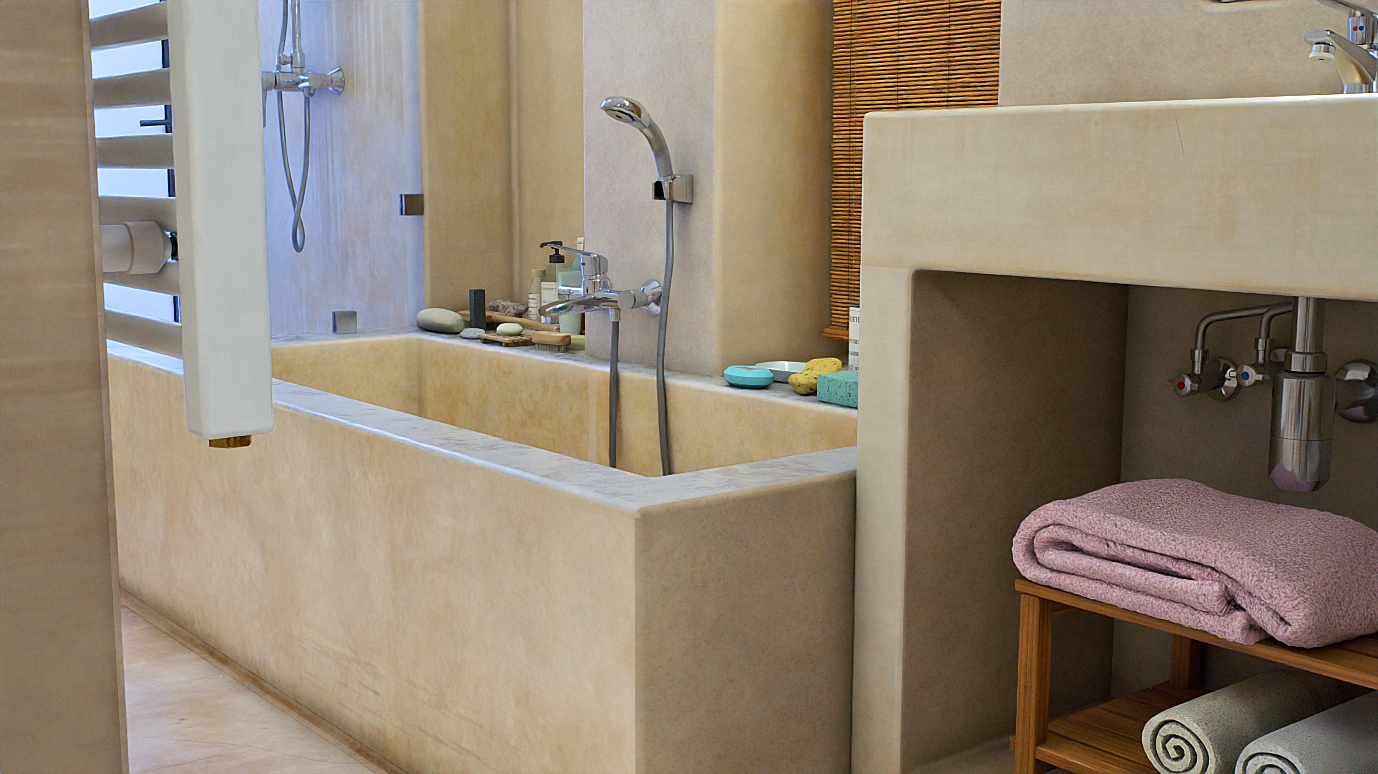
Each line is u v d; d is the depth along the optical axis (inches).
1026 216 59.35
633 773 62.56
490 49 128.23
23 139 27.58
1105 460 74.77
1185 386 68.58
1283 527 59.80
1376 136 48.24
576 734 65.63
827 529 67.59
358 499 80.26
